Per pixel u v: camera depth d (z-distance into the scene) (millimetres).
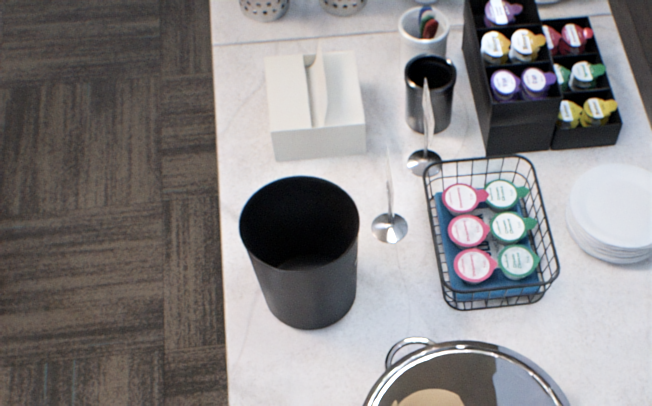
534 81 1302
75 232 2347
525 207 1341
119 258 2313
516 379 1150
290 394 1192
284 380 1201
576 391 1205
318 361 1216
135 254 2320
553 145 1385
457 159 1296
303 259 1287
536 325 1251
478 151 1395
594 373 1218
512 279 1254
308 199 1184
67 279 2279
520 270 1235
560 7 1549
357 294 1267
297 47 1488
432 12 1324
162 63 2634
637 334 1249
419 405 1129
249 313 1248
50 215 2370
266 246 1221
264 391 1193
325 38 1500
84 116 2532
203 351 2193
